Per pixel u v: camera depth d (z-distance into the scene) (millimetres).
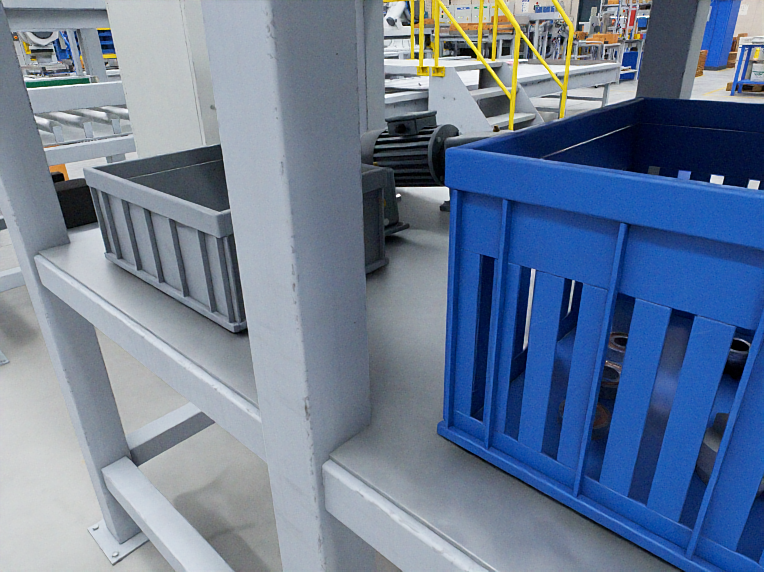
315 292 435
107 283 871
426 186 1226
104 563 1290
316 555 552
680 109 627
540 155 492
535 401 431
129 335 767
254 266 448
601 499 419
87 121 2194
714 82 11212
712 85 10691
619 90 10268
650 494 387
